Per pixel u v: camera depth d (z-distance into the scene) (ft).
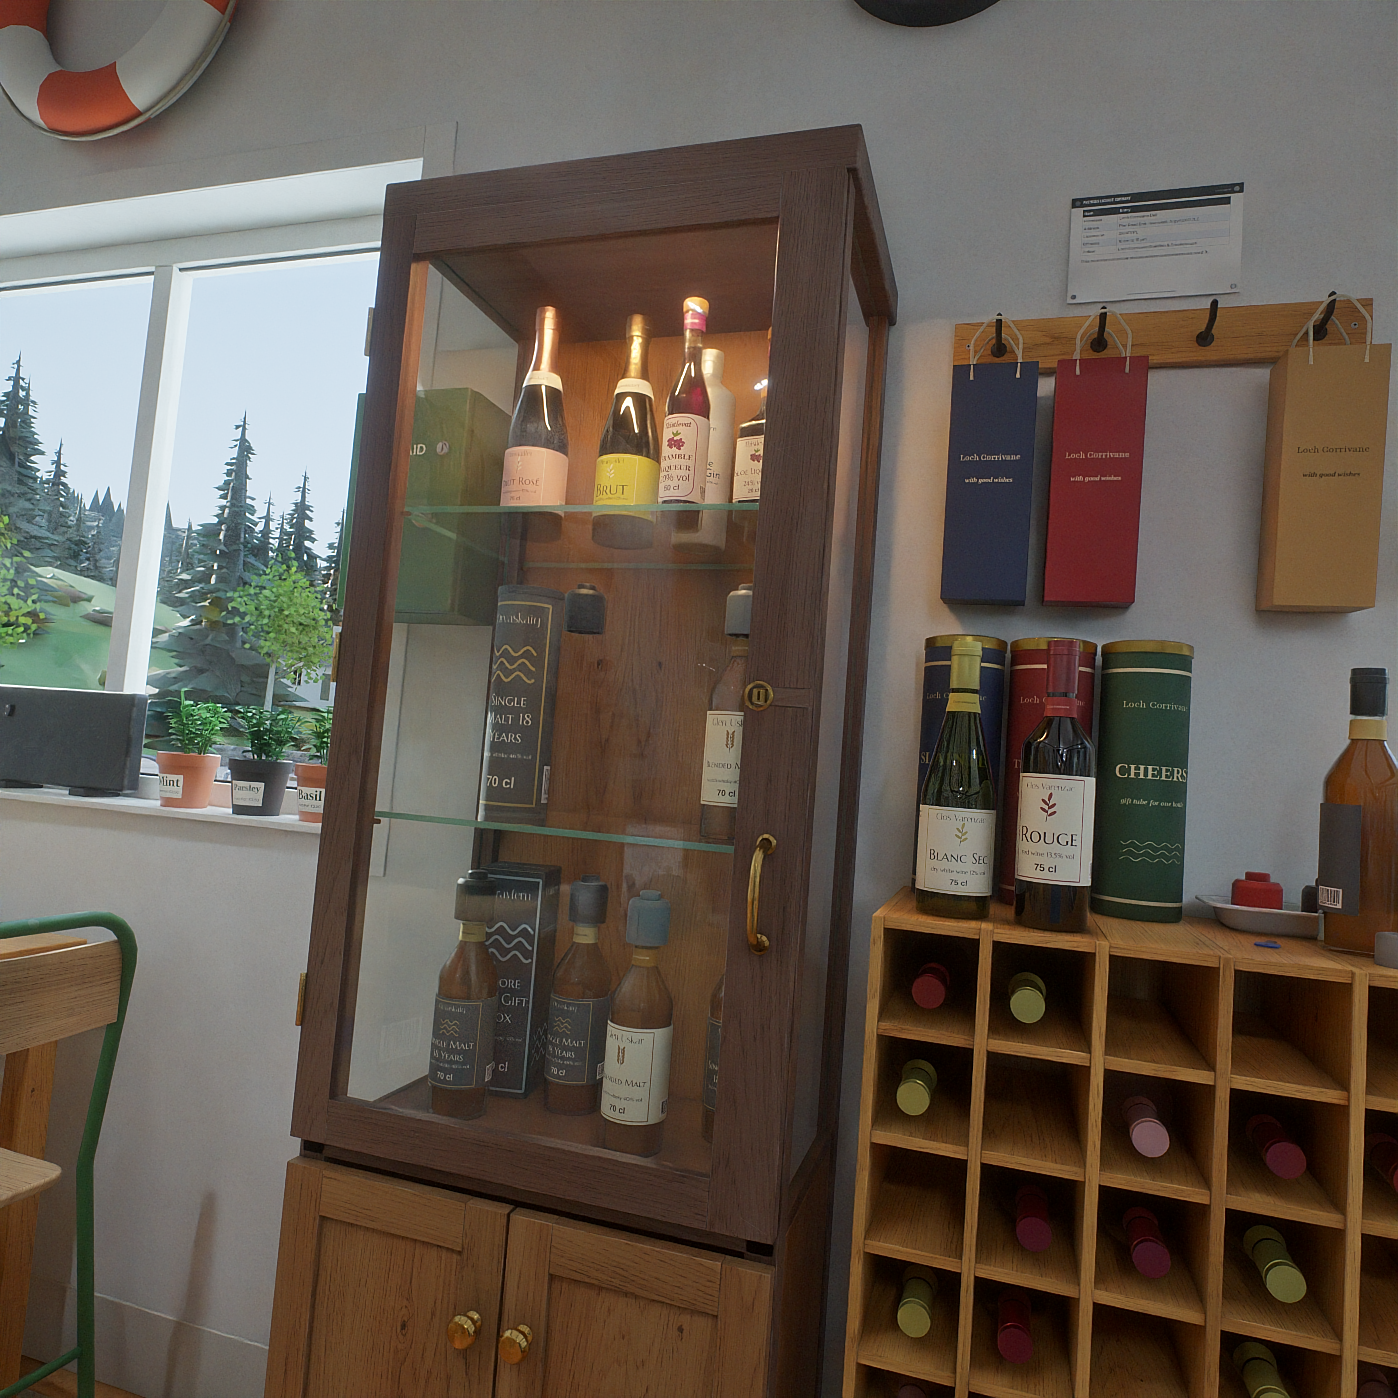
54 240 6.717
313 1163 3.684
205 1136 5.338
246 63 5.947
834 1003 4.277
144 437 6.501
